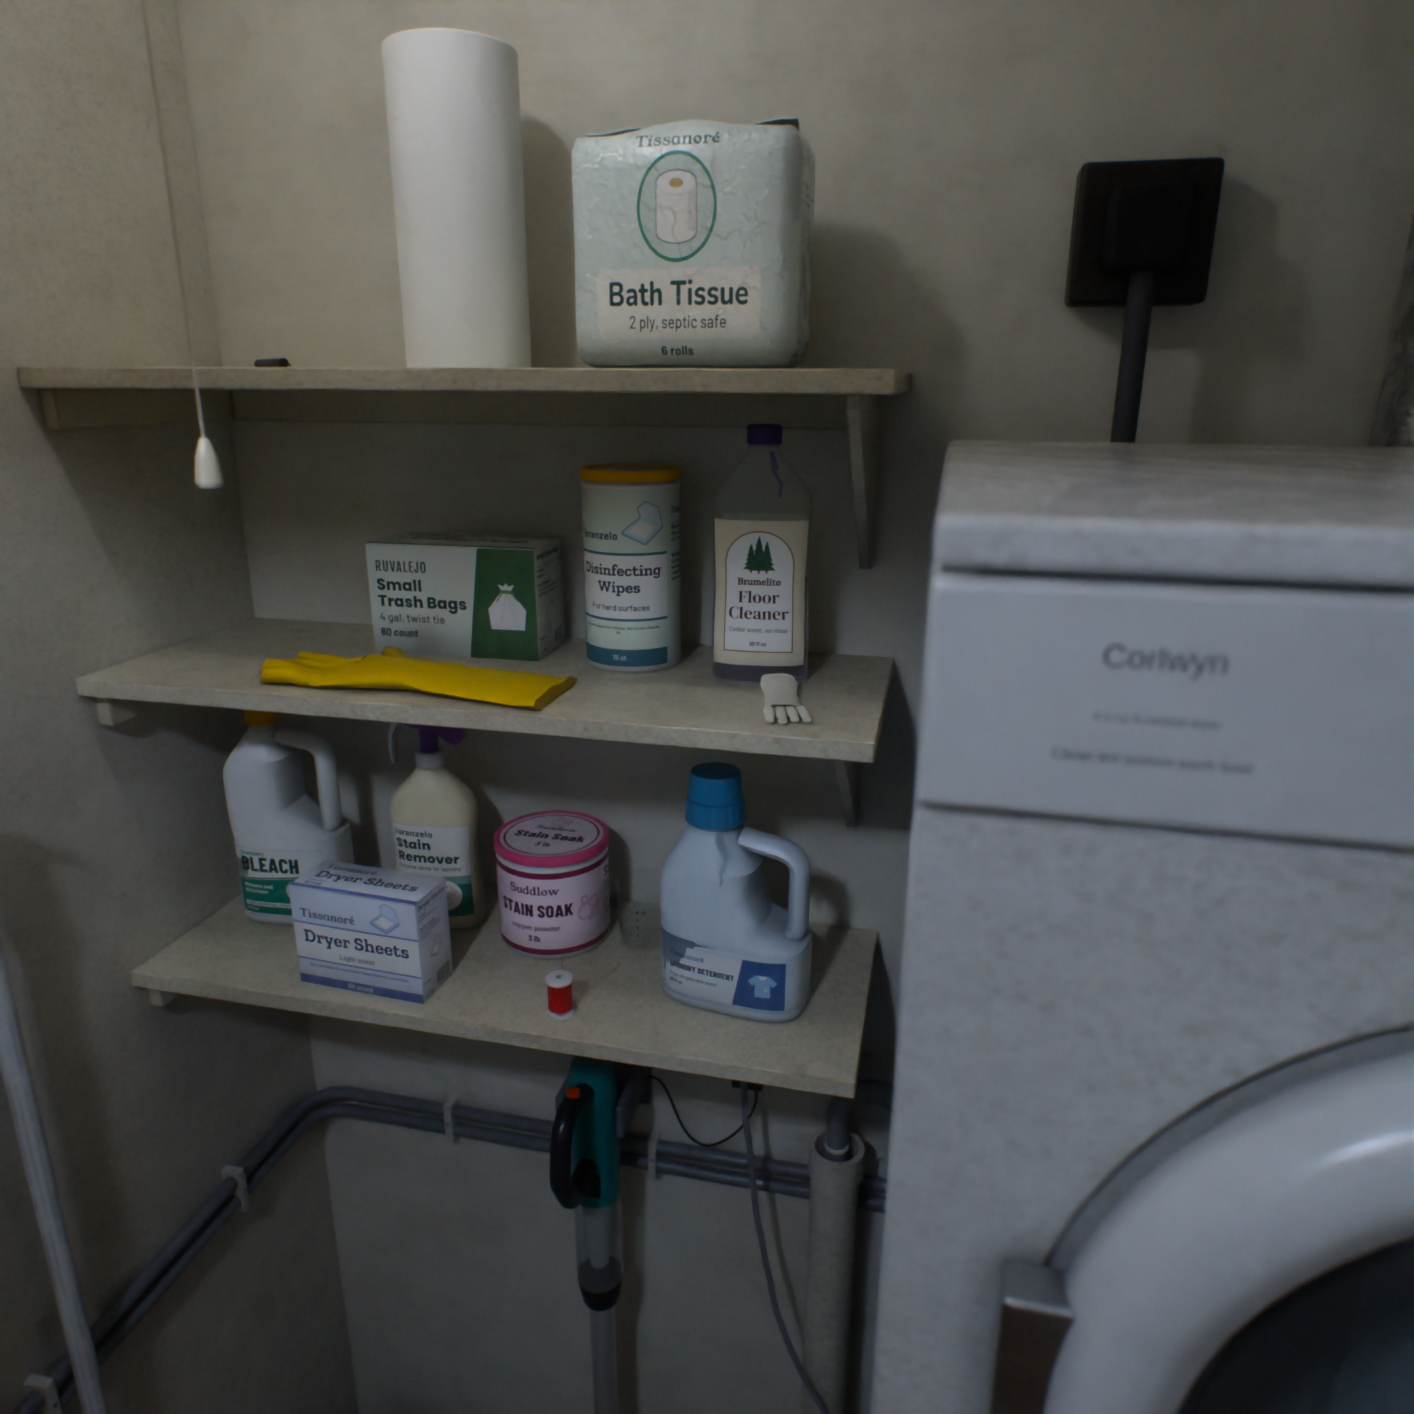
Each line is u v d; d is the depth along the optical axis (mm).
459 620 1105
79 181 998
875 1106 1304
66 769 1034
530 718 928
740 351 906
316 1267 1551
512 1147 1463
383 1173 1537
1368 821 390
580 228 916
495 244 945
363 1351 1663
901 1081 475
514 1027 1041
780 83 991
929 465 1062
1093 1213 482
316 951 1099
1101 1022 444
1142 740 401
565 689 995
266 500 1251
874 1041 1277
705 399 1076
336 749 1334
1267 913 413
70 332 1001
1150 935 427
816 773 1190
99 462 1046
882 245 1012
